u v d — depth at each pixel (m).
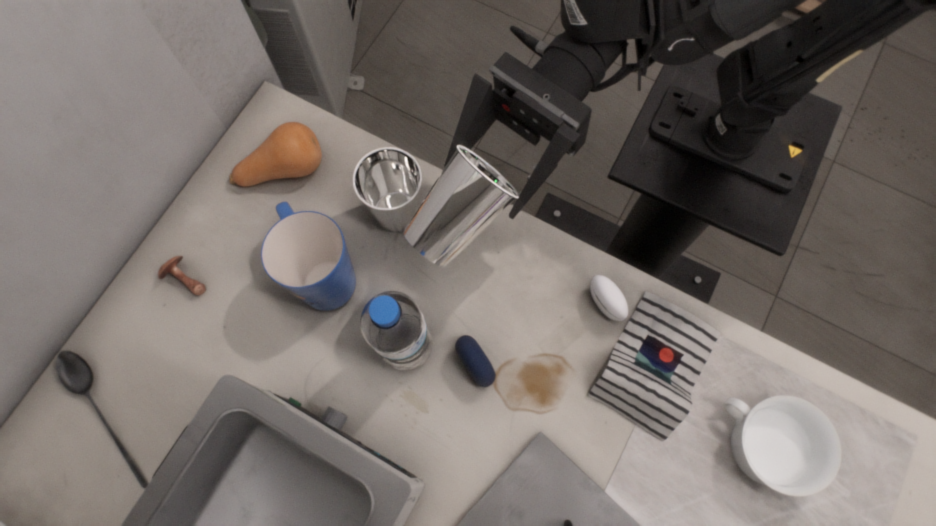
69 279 0.726
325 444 0.536
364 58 1.952
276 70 1.625
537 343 0.757
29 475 0.720
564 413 0.730
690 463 0.710
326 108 1.782
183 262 0.797
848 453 0.710
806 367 0.742
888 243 1.733
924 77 1.894
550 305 0.771
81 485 0.715
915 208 1.764
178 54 0.711
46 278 0.693
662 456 0.713
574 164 1.825
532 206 1.786
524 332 0.761
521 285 0.779
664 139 0.807
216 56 0.769
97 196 0.703
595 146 1.842
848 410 0.725
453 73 1.929
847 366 1.630
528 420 0.729
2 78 0.540
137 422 0.736
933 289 1.690
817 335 1.657
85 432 0.733
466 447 0.721
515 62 0.590
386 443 0.724
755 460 0.704
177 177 0.813
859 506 0.693
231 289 0.785
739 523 0.689
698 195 0.785
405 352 0.621
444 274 0.786
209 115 0.811
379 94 1.911
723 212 0.777
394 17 1.997
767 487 0.700
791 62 0.624
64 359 0.751
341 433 0.657
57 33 0.565
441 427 0.728
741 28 0.561
